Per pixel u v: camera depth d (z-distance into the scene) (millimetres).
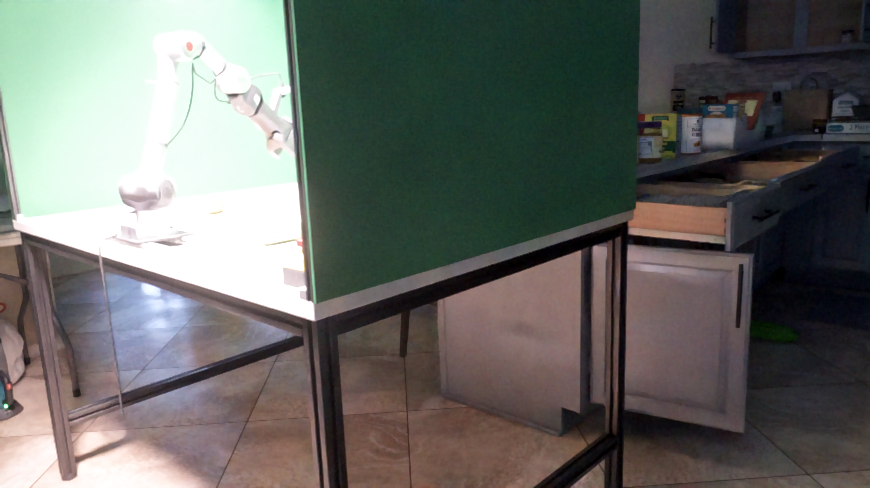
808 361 2886
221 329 3619
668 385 2110
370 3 1021
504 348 2422
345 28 991
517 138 1339
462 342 2556
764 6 4408
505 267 1399
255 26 2531
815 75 4288
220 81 1744
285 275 1113
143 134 2262
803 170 2568
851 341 3097
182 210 2044
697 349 2041
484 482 2056
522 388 2399
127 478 2157
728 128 2926
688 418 2095
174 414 2608
